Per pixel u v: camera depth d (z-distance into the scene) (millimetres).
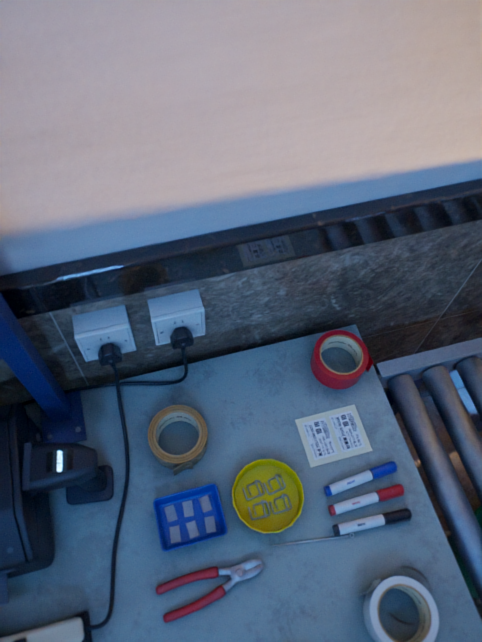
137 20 513
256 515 939
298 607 875
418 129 743
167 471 975
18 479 801
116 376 963
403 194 856
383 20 583
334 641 853
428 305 1209
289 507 947
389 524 927
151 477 970
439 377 1074
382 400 1048
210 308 968
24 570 851
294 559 909
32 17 486
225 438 1006
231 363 1080
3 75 525
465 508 955
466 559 930
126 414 1025
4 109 556
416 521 942
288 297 1008
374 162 778
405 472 982
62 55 523
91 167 650
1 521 777
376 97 674
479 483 986
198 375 1066
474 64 670
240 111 637
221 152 684
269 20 549
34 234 721
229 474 975
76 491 945
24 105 558
